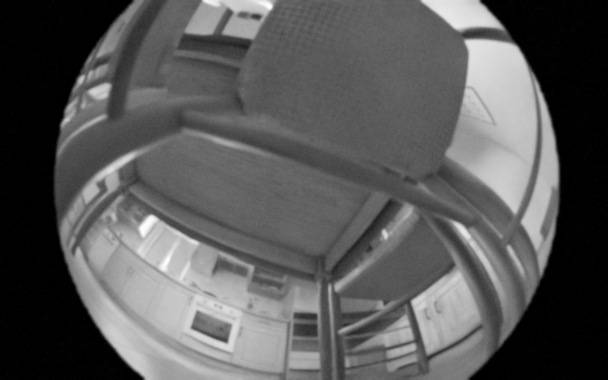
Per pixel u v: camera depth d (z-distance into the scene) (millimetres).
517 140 594
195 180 656
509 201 818
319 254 836
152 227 2321
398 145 261
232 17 1462
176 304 1276
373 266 409
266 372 1070
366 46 192
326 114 244
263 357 1221
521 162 671
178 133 121
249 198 689
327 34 186
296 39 192
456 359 140
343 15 168
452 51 165
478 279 137
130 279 1065
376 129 251
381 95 226
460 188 270
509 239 90
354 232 668
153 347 233
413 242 368
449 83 199
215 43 406
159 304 1124
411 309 498
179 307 1269
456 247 210
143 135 75
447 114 227
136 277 1159
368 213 627
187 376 143
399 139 256
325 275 740
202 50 413
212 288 2156
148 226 2178
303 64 210
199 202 710
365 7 155
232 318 1451
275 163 616
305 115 246
